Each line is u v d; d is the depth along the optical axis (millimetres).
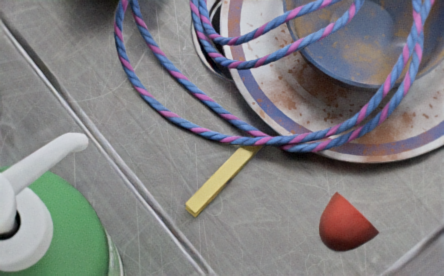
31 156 295
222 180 645
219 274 640
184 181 659
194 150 665
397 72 610
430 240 646
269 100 657
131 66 672
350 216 621
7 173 292
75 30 691
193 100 676
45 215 324
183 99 676
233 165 649
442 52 623
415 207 654
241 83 659
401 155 644
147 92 671
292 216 652
